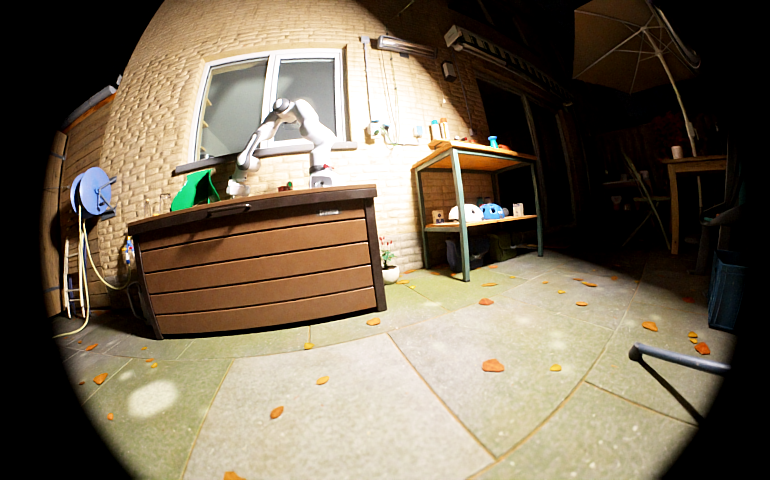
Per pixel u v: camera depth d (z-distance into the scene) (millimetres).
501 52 1776
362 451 269
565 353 428
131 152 763
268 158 1284
